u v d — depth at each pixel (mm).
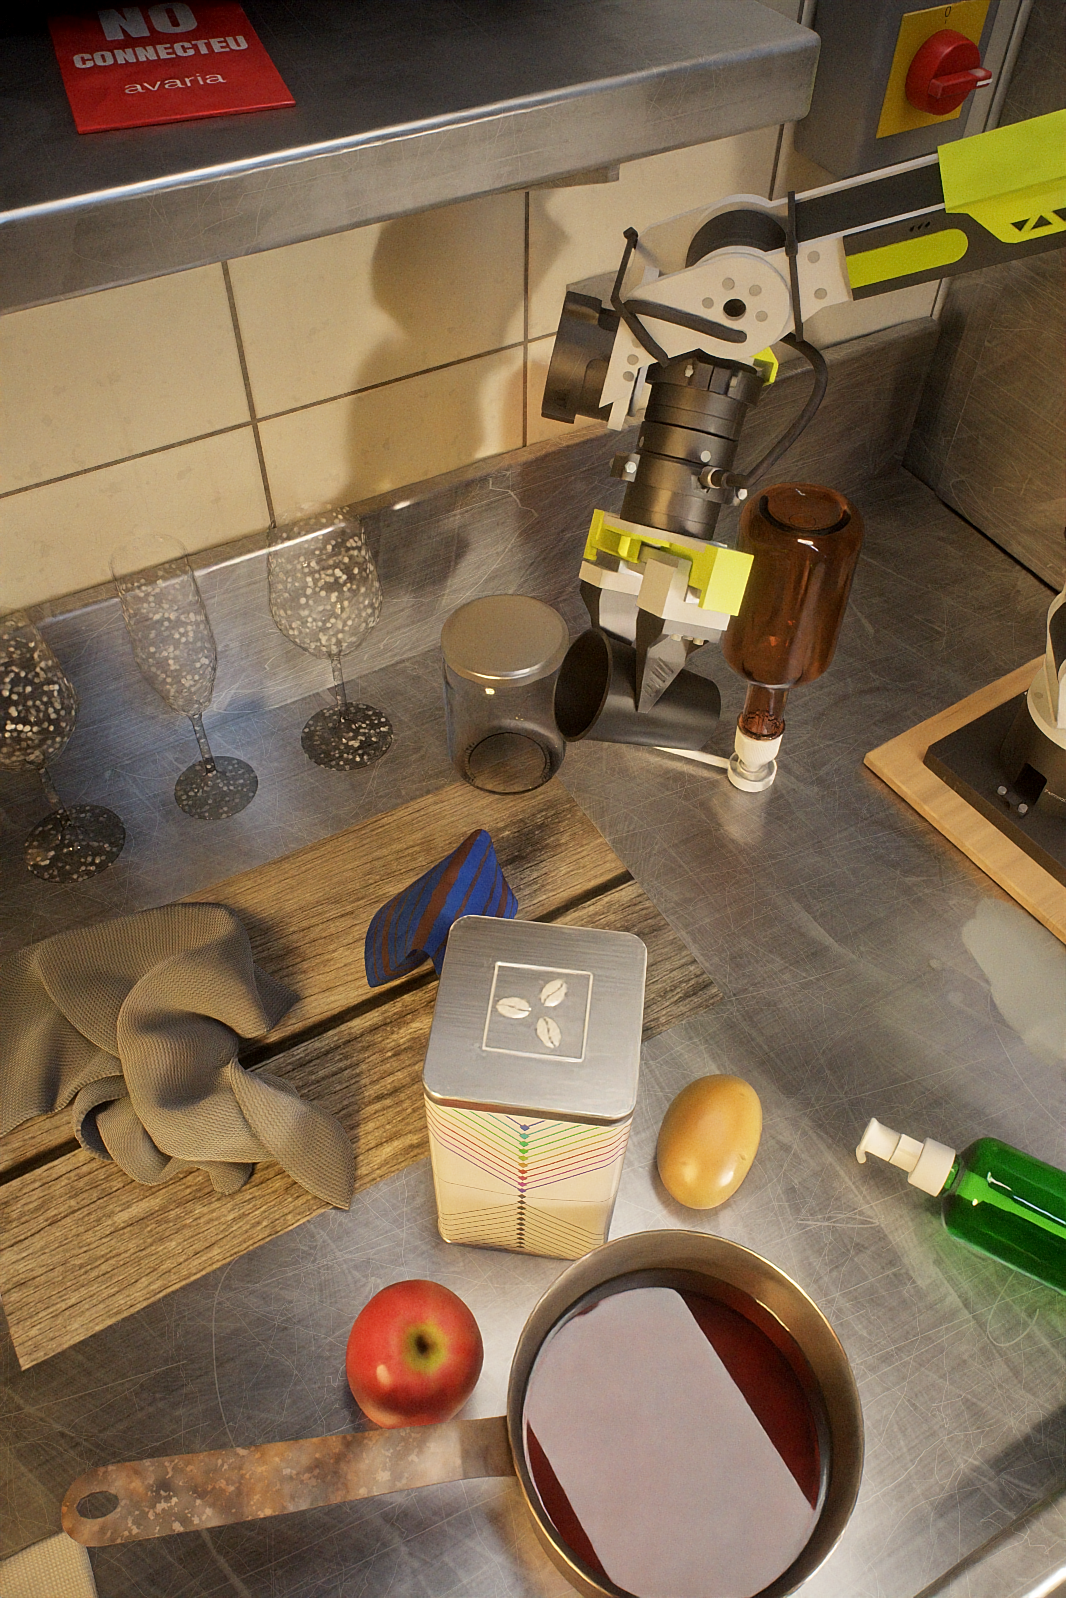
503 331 828
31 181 357
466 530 908
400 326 784
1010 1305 655
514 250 788
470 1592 569
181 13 441
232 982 726
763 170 846
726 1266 598
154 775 890
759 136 825
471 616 813
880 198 592
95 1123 711
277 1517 588
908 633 996
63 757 862
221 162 367
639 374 662
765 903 822
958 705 927
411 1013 764
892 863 845
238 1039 735
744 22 446
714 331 610
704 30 441
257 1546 580
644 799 880
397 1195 691
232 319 725
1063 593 781
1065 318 920
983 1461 607
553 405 674
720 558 620
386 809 872
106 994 750
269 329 740
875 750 897
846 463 1087
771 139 831
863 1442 530
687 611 651
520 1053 537
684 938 804
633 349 633
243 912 812
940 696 950
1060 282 912
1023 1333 646
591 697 756
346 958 790
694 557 645
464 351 823
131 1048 691
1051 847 822
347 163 384
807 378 983
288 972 783
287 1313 649
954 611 1014
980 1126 721
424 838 854
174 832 856
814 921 813
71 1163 700
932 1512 592
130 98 392
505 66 417
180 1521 495
